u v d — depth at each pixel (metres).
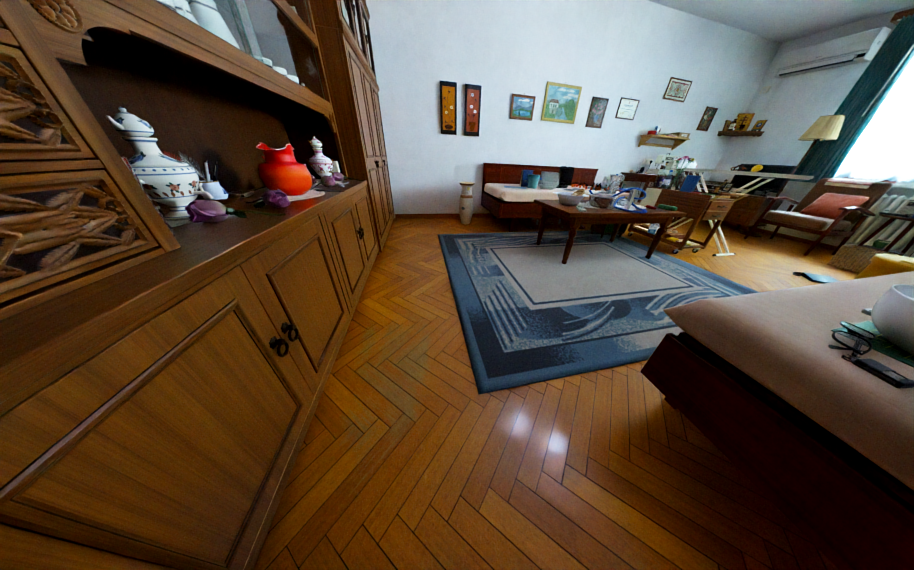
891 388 0.349
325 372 0.784
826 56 2.577
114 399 0.254
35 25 0.281
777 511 0.570
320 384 0.743
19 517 0.186
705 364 0.547
